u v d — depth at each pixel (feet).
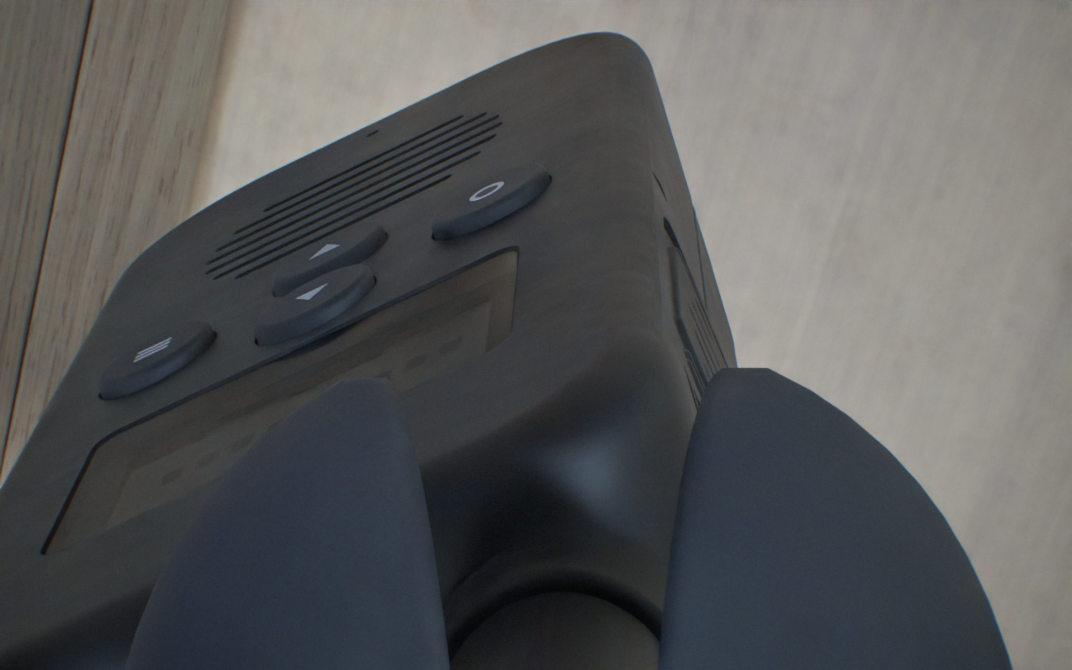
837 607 0.338
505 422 0.460
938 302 0.992
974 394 1.008
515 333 0.505
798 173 0.972
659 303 0.502
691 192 0.975
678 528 0.341
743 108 0.962
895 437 1.015
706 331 0.559
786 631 0.333
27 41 3.640
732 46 0.952
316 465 0.356
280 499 0.355
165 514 0.503
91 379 0.630
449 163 0.663
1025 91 0.958
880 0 0.945
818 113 0.962
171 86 3.664
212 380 0.577
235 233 0.707
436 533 0.454
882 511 0.355
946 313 0.994
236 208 0.735
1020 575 1.040
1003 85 0.957
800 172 0.972
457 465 0.457
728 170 0.971
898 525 0.356
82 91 3.668
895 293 0.991
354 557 0.341
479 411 0.472
